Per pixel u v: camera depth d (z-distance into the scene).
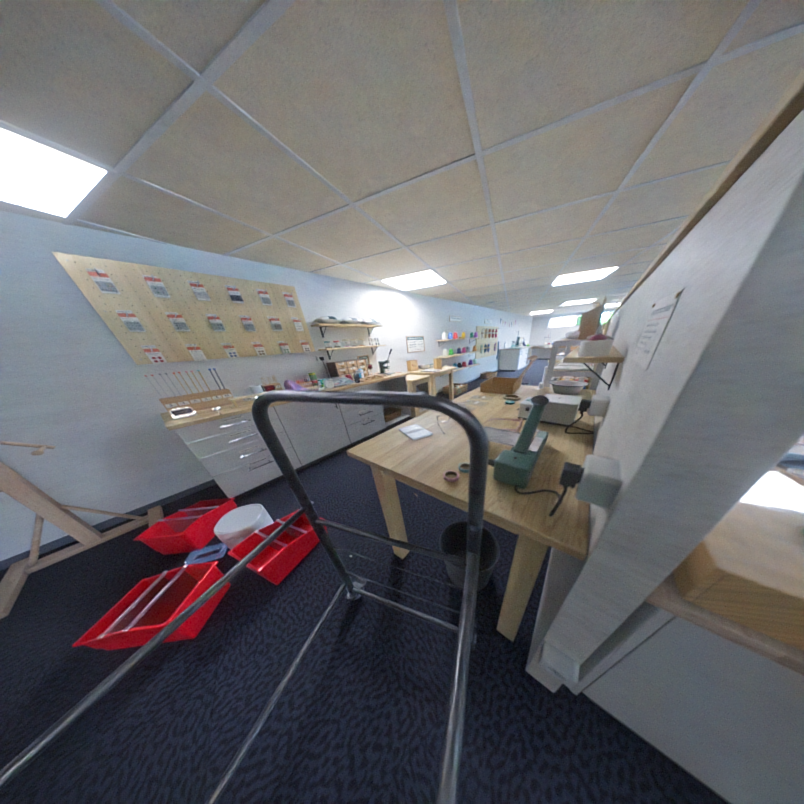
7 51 0.485
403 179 0.942
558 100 0.663
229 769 0.477
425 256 1.809
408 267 2.046
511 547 1.113
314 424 1.889
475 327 4.939
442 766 0.229
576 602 0.424
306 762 0.570
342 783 0.539
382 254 1.712
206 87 0.570
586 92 0.646
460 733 0.248
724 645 0.320
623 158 0.906
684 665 0.375
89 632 0.788
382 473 0.796
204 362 1.601
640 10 0.486
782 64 0.608
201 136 0.701
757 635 0.281
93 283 1.169
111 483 1.397
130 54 0.503
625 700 0.512
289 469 0.547
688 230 0.344
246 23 0.466
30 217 1.021
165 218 1.099
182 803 0.528
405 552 1.094
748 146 0.192
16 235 1.007
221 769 0.568
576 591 0.411
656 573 0.304
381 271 2.108
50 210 0.979
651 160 0.927
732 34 0.534
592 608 0.406
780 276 0.155
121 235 1.216
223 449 1.425
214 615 0.906
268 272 1.768
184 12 0.447
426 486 0.560
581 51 0.551
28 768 0.587
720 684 0.351
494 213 1.246
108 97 0.582
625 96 0.660
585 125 0.750
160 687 0.717
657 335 0.347
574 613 0.441
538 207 1.216
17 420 1.112
